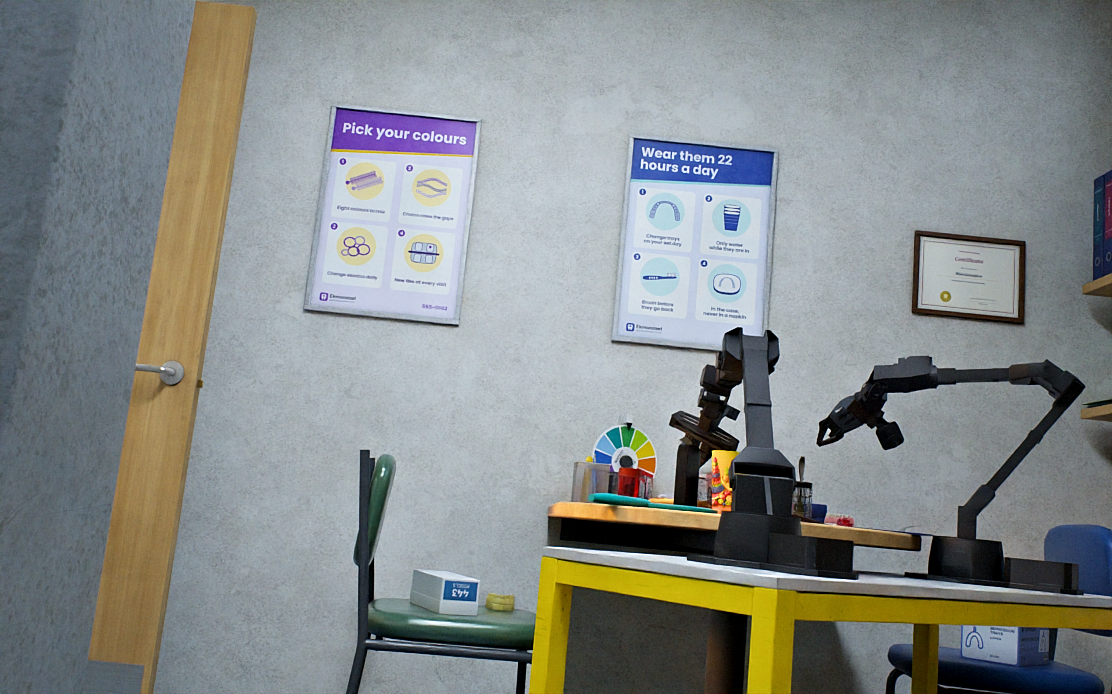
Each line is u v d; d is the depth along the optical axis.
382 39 3.299
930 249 3.235
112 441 0.564
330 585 3.020
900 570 3.077
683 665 3.013
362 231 3.190
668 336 3.165
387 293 3.161
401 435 3.097
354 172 3.220
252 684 2.969
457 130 3.252
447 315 3.155
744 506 1.700
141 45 0.551
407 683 2.982
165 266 2.969
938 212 3.261
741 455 1.738
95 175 0.511
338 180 3.214
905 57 3.343
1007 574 1.987
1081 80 3.348
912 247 3.240
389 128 3.246
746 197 3.245
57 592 0.515
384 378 3.123
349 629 3.002
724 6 3.353
